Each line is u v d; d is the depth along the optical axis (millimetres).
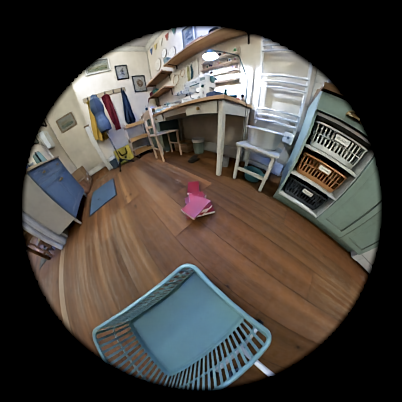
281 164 904
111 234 613
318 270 328
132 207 797
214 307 335
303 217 609
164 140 1584
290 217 626
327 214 383
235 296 363
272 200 757
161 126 1364
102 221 703
